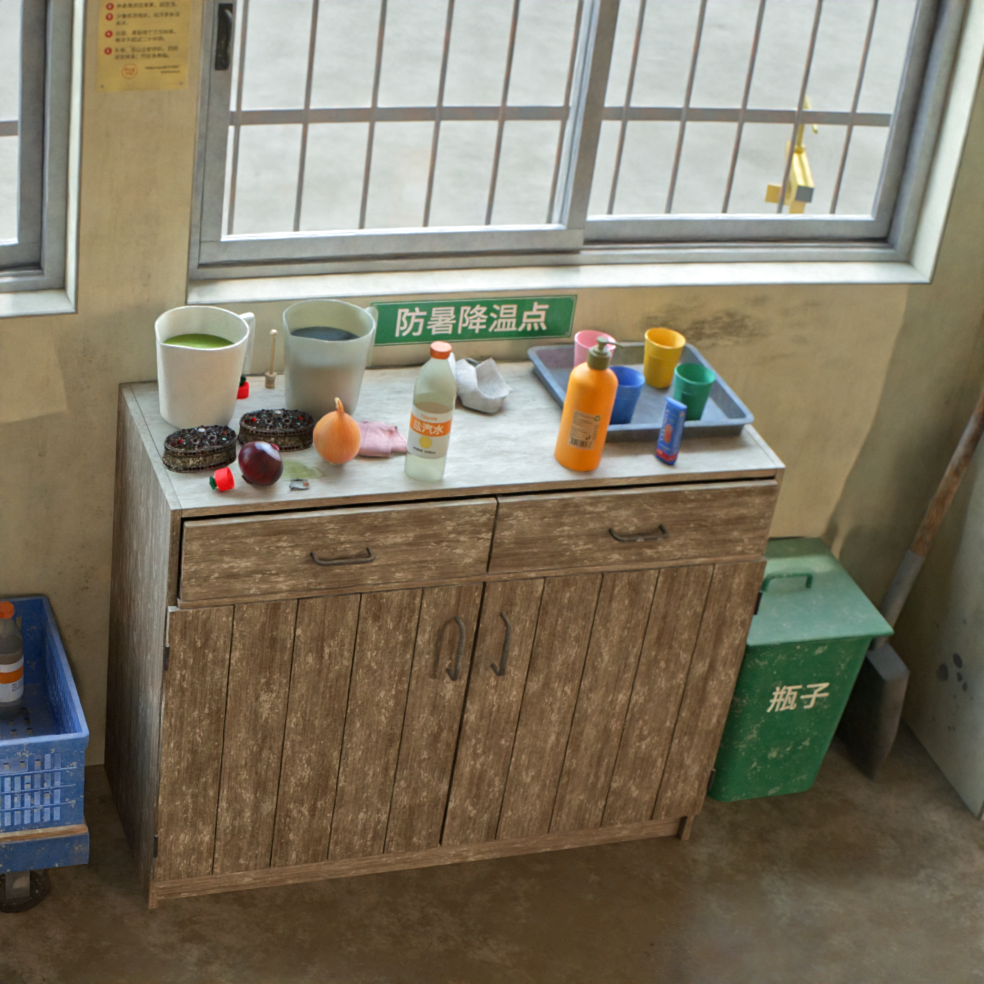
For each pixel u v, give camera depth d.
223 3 3.198
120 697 3.808
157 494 3.295
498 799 3.761
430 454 3.272
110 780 4.008
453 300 3.560
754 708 3.904
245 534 3.249
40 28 3.197
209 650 3.384
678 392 3.478
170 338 3.402
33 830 3.554
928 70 3.572
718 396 3.566
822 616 3.845
